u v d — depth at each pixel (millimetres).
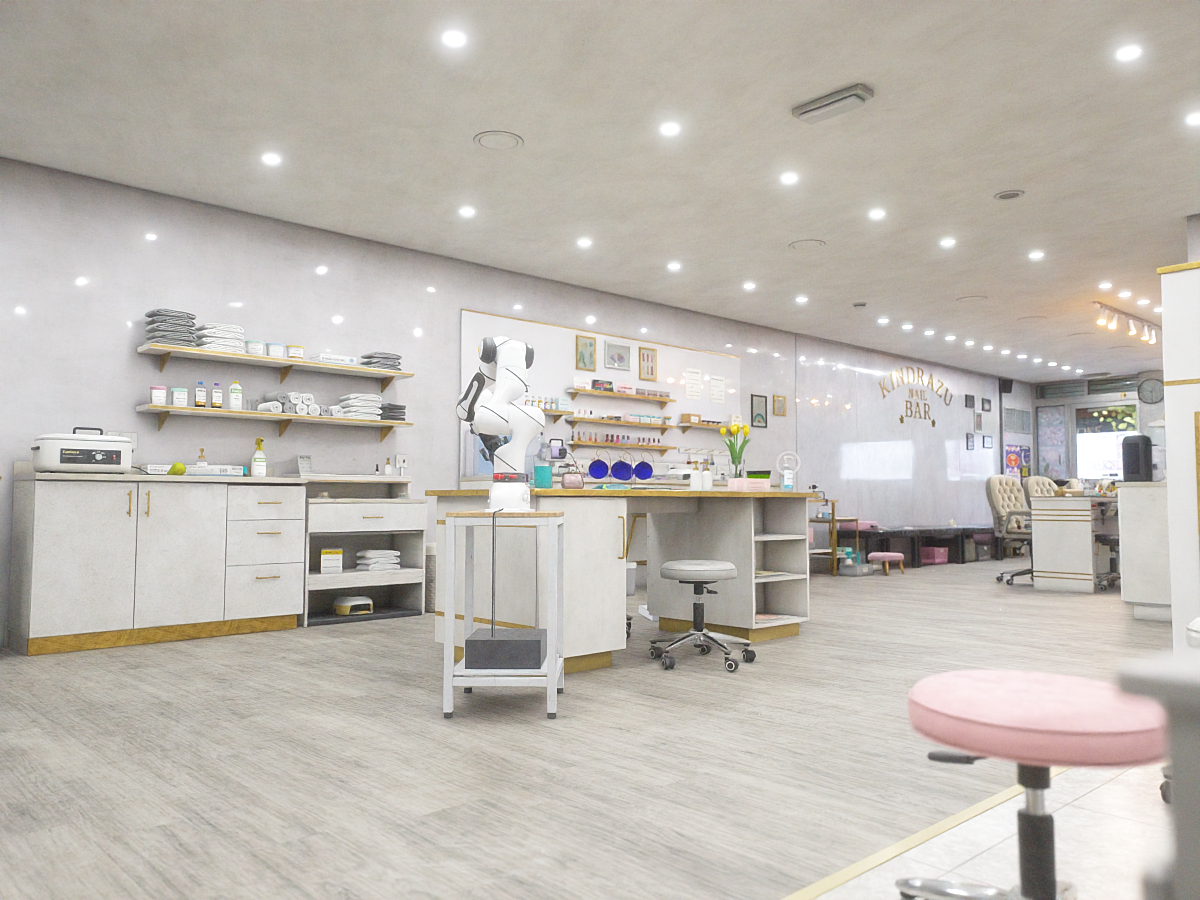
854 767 2502
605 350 7494
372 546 5980
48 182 4829
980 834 2012
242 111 4107
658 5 3217
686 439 8158
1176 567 2864
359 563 5912
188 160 4702
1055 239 6082
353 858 1864
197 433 5284
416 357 6300
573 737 2801
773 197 5223
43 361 4778
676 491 4200
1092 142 4457
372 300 6086
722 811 2142
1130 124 4252
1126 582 5811
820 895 1694
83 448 4498
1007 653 4403
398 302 6220
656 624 5358
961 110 4082
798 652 4387
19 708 3234
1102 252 6405
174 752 2653
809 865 1832
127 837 1993
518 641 3124
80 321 4901
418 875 1779
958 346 10231
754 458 8862
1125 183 5030
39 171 4804
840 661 4147
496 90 3876
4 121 4256
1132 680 501
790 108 4050
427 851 1899
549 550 3064
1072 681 1412
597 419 7273
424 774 2426
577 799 2224
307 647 4520
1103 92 3921
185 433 5239
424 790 2294
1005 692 1326
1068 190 5133
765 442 8993
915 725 1374
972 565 10476
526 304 6986
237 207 5440
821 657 4250
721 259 6553
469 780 2374
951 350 10500
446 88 3861
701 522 4891
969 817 2111
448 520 3076
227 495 4911
